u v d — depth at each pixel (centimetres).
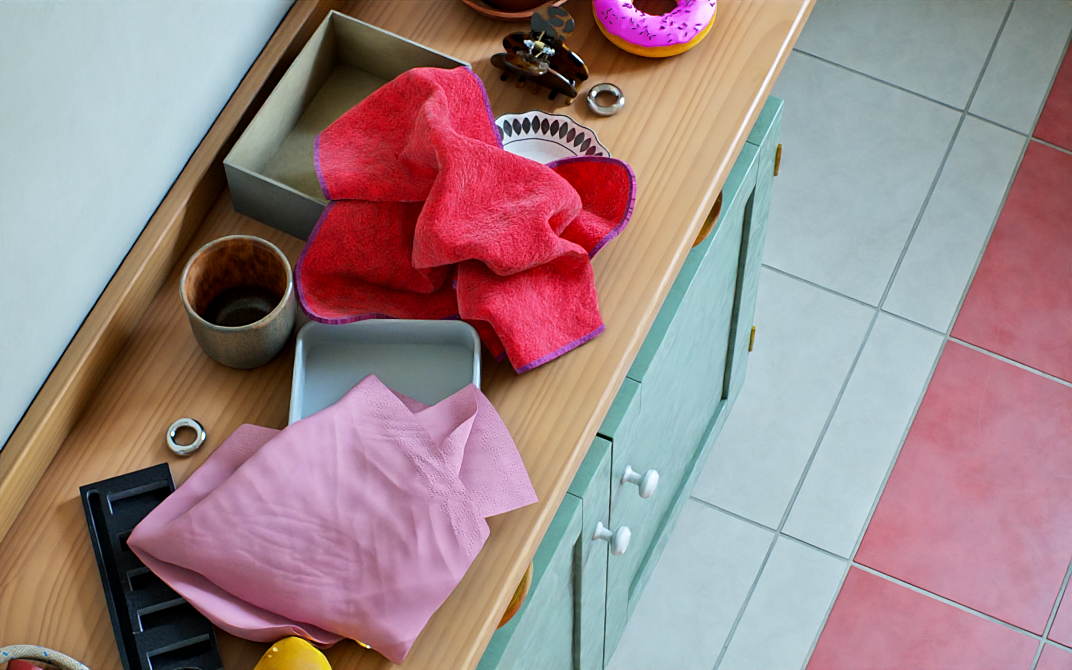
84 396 165.4
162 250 169.2
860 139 278.8
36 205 150.4
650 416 204.9
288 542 156.6
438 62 175.5
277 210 171.7
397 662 154.6
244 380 167.6
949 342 263.6
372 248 167.2
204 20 165.2
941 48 286.2
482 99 173.5
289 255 173.3
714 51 183.3
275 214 172.4
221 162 173.7
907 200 274.0
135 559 158.7
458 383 166.8
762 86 181.5
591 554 198.7
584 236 168.9
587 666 222.0
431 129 164.1
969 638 244.2
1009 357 262.6
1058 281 268.0
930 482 254.1
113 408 166.4
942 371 261.6
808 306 266.3
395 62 178.6
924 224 272.2
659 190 176.2
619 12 181.0
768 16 185.2
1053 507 252.3
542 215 162.7
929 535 250.7
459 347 168.4
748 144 202.6
